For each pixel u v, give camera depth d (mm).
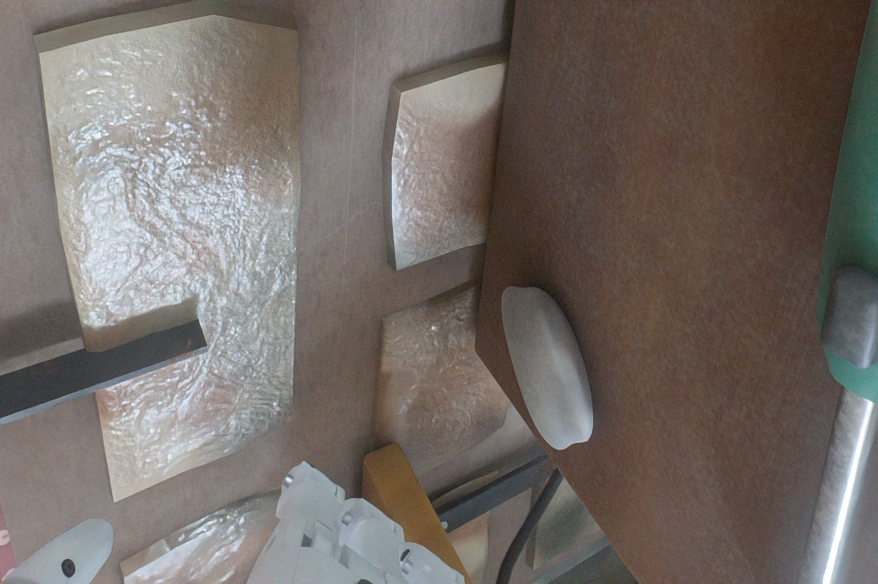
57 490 291
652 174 241
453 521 422
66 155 232
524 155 306
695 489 244
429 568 194
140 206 254
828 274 161
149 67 235
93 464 295
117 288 259
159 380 288
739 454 225
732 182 212
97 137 236
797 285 198
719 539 237
